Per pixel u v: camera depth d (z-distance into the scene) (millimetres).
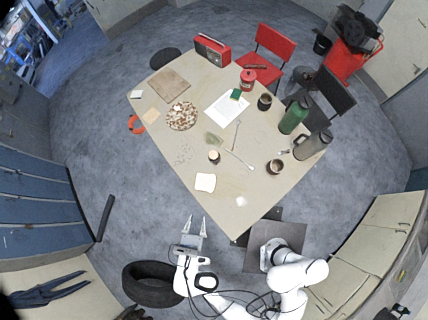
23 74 1334
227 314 463
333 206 1526
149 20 2296
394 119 1703
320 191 1566
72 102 1840
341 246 1406
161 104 959
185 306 1245
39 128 1429
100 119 1746
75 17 3201
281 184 851
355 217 1489
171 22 2228
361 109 1831
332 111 1798
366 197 1542
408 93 1232
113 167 1598
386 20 869
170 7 2413
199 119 934
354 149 1684
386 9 724
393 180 1589
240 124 929
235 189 843
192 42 2052
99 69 1987
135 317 1040
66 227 1002
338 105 1060
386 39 1082
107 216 1429
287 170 869
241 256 1412
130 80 1888
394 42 1000
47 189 977
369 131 1752
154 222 1474
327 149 1677
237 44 2038
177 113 938
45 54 2502
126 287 808
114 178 1568
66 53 2292
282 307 444
